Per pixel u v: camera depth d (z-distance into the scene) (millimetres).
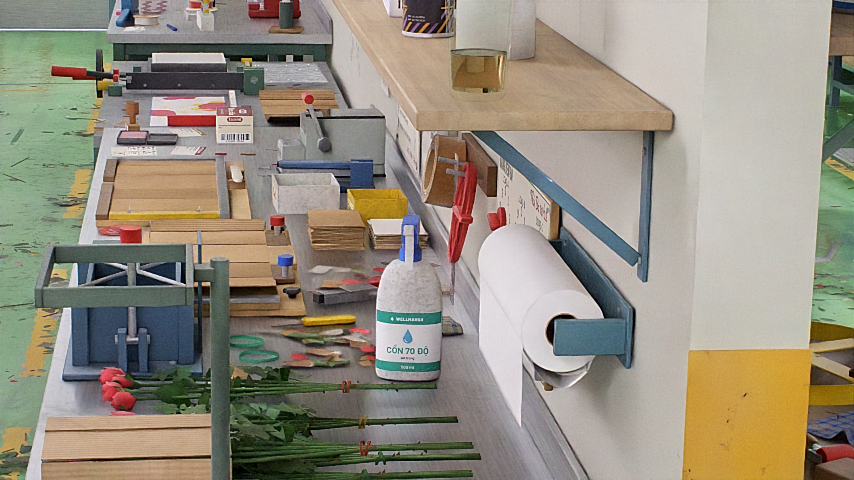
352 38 5815
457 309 3391
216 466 2086
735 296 1919
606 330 2160
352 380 2980
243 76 5821
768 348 1936
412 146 4224
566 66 2267
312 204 4105
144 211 3982
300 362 3059
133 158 4526
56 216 7896
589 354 2164
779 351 1934
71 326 2973
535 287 2212
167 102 5645
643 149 2079
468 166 3117
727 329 1926
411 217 2954
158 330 3011
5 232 7606
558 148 2601
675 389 1986
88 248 2113
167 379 2914
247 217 4000
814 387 2898
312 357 3094
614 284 2266
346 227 3790
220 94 5809
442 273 3635
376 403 2873
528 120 1957
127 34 6502
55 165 8918
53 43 12913
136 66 5904
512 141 2969
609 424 2300
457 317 3340
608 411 2305
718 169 1887
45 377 5797
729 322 1925
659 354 2053
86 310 2970
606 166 2304
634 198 2161
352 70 5825
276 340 3183
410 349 2966
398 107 4497
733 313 1923
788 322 1932
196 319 3297
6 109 10365
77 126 9909
